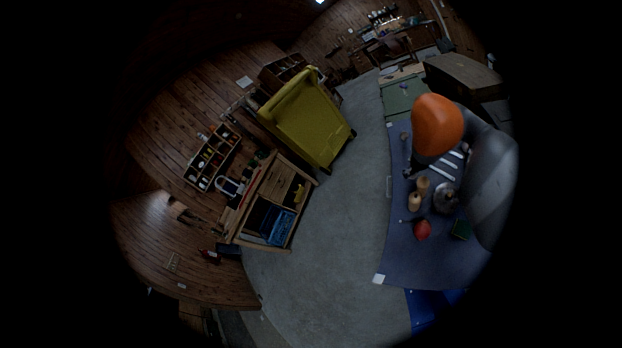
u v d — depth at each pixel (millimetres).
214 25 577
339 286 578
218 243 1758
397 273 187
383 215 813
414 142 205
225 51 1285
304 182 1711
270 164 1236
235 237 825
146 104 443
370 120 1702
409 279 137
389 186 934
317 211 1387
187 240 1100
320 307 461
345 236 931
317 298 561
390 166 1042
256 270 1251
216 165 1212
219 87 1284
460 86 233
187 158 957
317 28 2640
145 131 494
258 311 563
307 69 1013
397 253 244
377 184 1046
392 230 320
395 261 227
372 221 852
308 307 499
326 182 1611
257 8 768
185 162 933
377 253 624
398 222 322
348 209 1114
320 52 3544
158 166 646
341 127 1521
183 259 630
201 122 1113
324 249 966
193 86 987
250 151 1572
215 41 891
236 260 1594
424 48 1323
